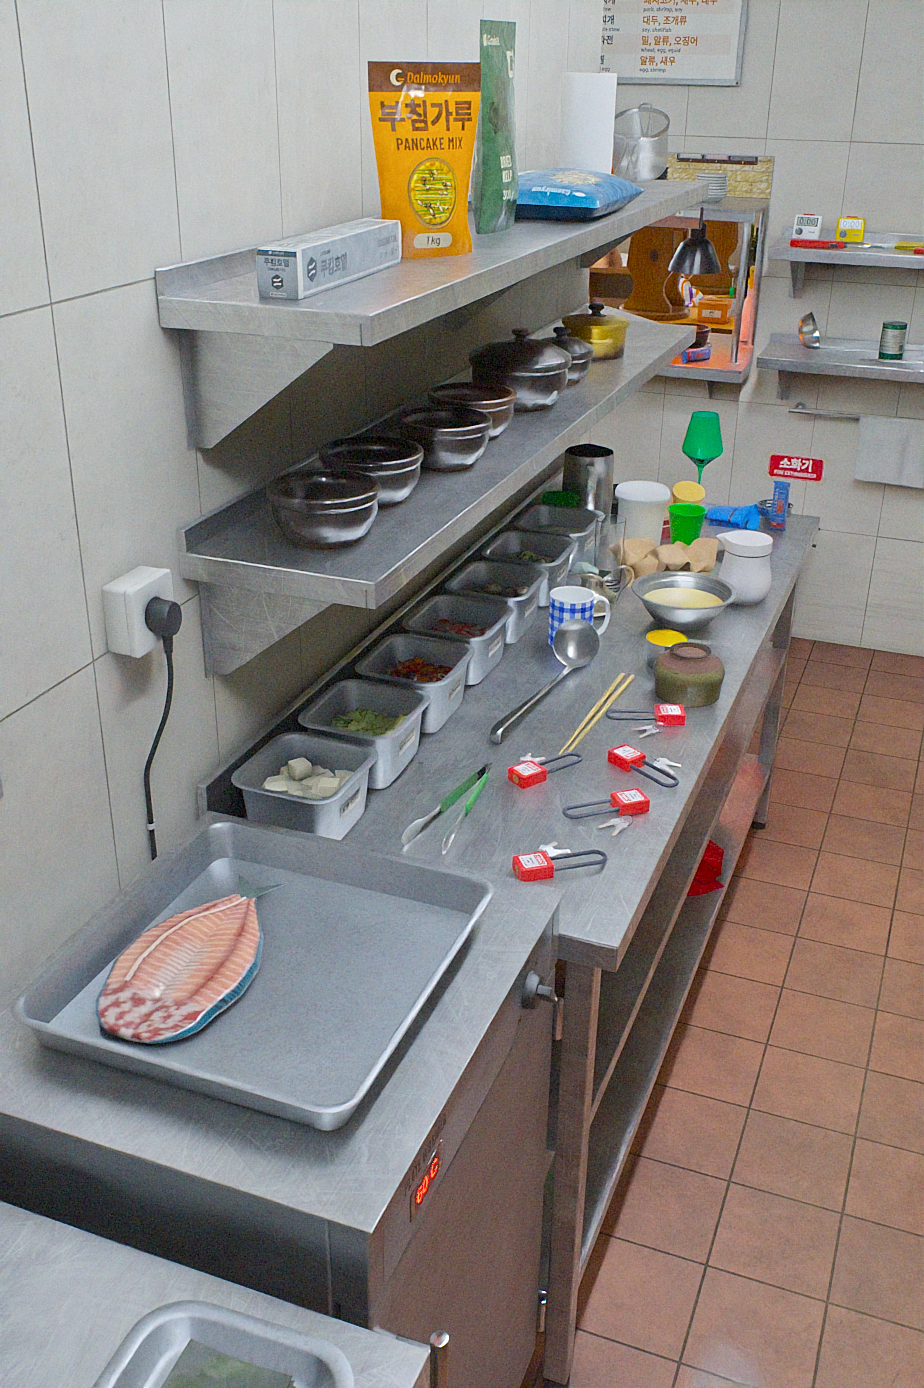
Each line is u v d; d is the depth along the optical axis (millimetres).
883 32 3846
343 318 1463
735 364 4288
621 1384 2056
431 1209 1335
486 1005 1434
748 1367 2085
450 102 1780
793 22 3918
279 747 1909
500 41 2044
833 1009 2867
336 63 1839
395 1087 1320
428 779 2016
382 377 2157
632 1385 2054
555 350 2316
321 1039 1380
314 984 1461
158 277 1525
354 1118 1281
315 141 1822
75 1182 1288
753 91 4030
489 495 1920
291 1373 1108
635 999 2074
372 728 2042
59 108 1329
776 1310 2180
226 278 1648
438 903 1594
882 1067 2705
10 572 1379
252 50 1637
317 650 2103
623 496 2860
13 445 1350
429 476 1980
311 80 1784
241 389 1612
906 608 4499
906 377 3966
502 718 2132
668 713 2182
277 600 1718
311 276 1539
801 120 4015
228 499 1767
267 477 1856
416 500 1875
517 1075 1581
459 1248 1464
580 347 2494
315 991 1450
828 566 4537
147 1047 1365
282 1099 1240
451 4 2162
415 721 2025
